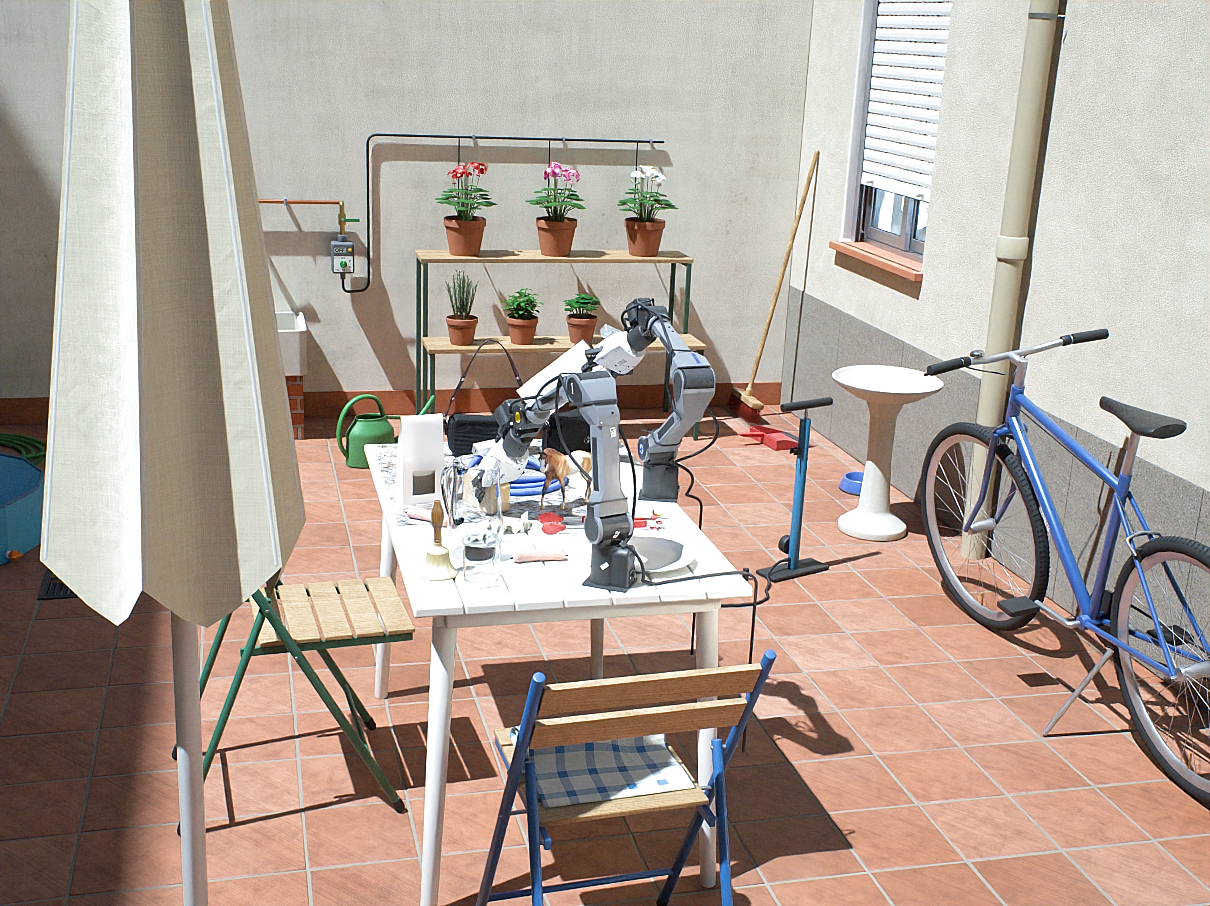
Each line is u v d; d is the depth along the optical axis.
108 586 1.990
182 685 2.132
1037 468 4.087
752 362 7.041
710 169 6.691
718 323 6.933
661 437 3.275
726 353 6.991
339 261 6.274
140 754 3.543
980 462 5.028
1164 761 3.661
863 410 6.174
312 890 3.029
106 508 1.964
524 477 3.389
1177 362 4.115
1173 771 3.629
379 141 6.264
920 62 5.702
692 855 3.216
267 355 2.059
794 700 3.983
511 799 2.511
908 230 5.981
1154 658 4.254
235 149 1.954
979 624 4.565
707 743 3.003
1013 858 3.271
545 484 3.257
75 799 3.335
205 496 1.964
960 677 4.179
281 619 3.273
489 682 4.005
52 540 1.976
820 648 4.327
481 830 3.275
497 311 6.629
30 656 4.044
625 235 6.680
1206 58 3.959
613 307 6.770
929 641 4.418
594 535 2.802
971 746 3.777
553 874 3.122
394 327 6.527
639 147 6.572
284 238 6.283
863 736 3.797
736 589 2.866
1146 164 4.227
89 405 1.932
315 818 3.296
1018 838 3.352
